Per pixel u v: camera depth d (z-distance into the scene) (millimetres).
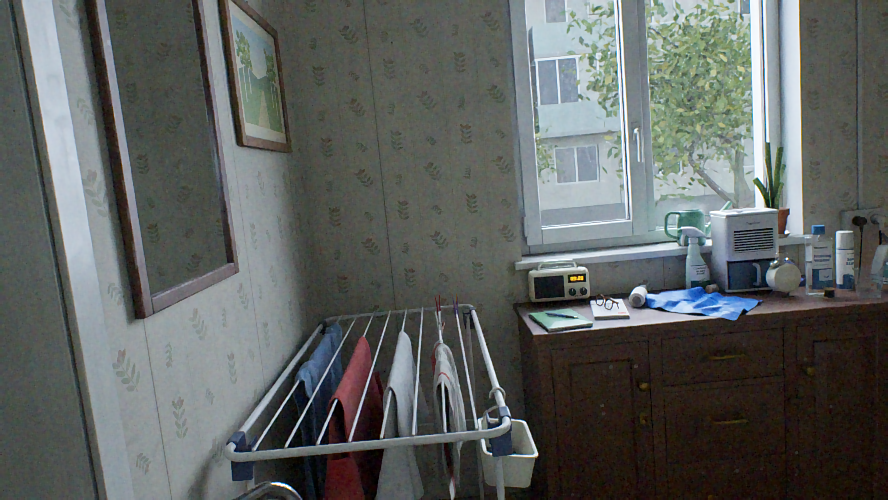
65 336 725
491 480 1173
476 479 2331
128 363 861
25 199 704
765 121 2317
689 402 1836
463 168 2183
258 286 1503
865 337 1825
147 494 879
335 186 2185
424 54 2132
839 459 1867
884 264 2067
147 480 883
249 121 1525
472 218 2206
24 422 737
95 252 804
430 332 2257
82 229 759
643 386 1795
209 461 1109
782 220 2191
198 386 1091
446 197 2195
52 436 740
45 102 709
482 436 1043
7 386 731
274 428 1525
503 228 2212
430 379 2279
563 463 1855
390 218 2202
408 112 2156
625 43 2232
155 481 906
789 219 2304
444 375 1340
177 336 1025
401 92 2147
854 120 2180
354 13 2111
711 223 2142
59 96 737
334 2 2106
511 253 2224
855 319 1810
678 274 2242
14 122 693
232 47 1417
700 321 1788
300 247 1998
